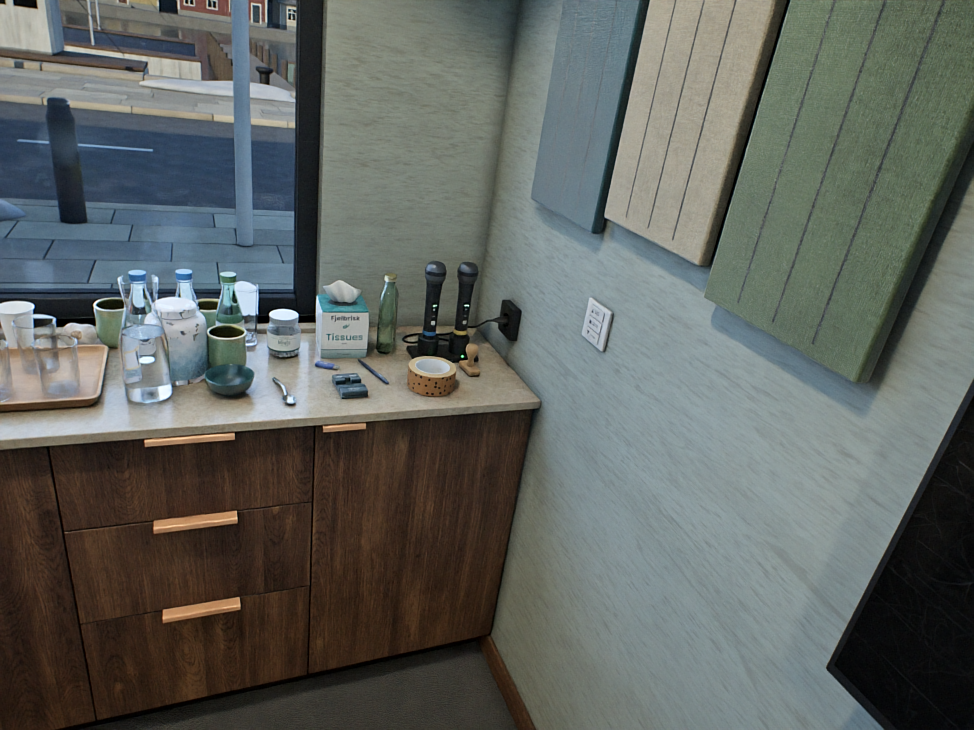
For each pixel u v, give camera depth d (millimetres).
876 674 745
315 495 1497
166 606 1483
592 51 1261
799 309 853
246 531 1472
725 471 1036
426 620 1821
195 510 1400
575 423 1451
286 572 1565
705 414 1071
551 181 1431
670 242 1080
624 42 1167
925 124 695
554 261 1501
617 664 1344
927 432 742
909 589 704
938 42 679
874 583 742
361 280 1770
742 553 1011
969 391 640
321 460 1460
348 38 1497
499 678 1887
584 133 1301
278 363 1570
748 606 1005
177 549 1427
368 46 1520
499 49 1631
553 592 1585
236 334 1499
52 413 1260
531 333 1624
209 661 1601
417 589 1753
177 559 1438
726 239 965
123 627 1466
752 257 921
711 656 1086
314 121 1600
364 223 1703
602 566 1378
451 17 1558
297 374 1535
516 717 1791
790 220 860
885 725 738
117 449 1277
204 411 1340
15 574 1316
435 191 1734
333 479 1495
